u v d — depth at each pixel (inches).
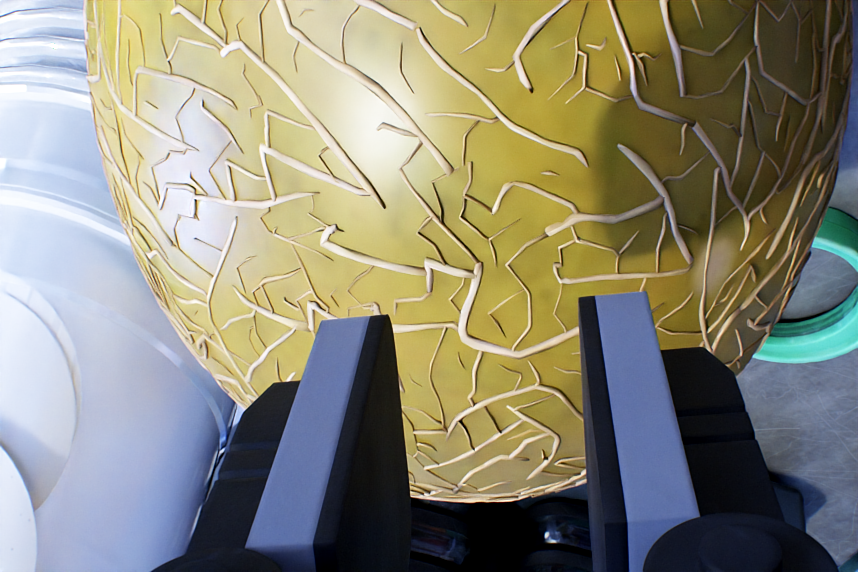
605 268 6.49
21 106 9.95
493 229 6.37
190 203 7.19
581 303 4.18
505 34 6.10
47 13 10.23
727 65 6.45
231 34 6.64
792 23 6.75
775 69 6.67
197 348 8.32
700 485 3.40
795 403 17.10
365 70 6.27
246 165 6.78
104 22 7.73
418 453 7.43
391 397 4.32
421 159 6.29
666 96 6.30
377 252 6.55
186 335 8.24
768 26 6.61
